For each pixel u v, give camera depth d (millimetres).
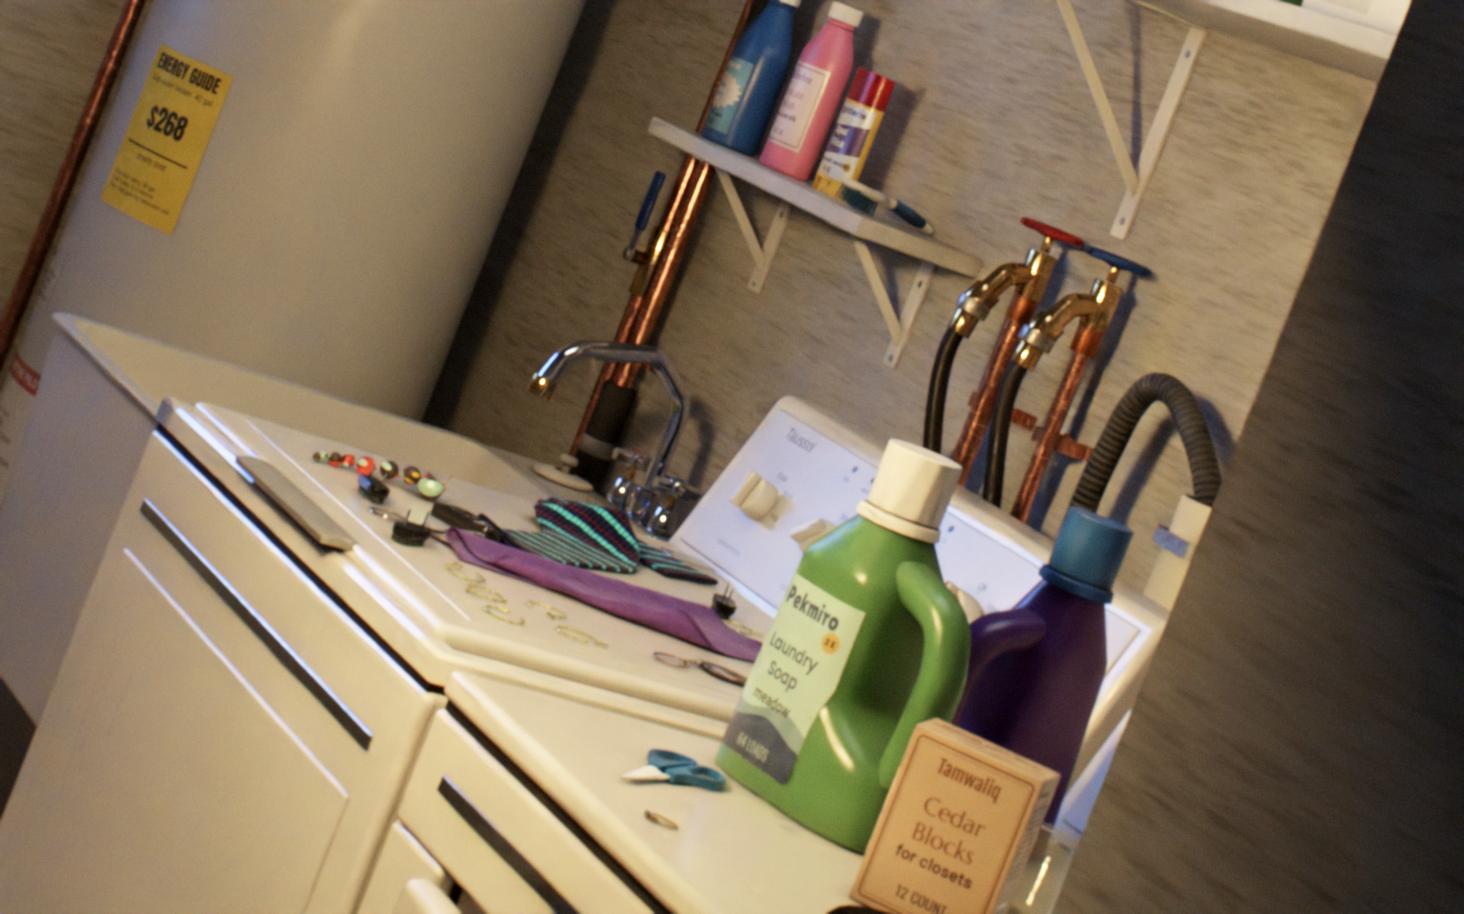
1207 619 1748
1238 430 3102
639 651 2726
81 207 4051
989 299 3342
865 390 3639
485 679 2481
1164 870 1712
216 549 2908
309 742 2641
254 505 2872
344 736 2595
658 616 2826
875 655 2440
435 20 3931
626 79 4332
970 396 3380
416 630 2558
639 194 4203
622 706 2581
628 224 4202
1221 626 1737
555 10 4041
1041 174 3497
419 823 2446
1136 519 3183
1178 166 3307
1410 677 1611
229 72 3933
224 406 3789
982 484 3406
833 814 2394
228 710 2776
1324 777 1638
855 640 2436
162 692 2898
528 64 4030
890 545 2457
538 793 2329
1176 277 3253
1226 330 3164
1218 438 3122
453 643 2555
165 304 3923
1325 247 1766
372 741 2553
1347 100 3126
